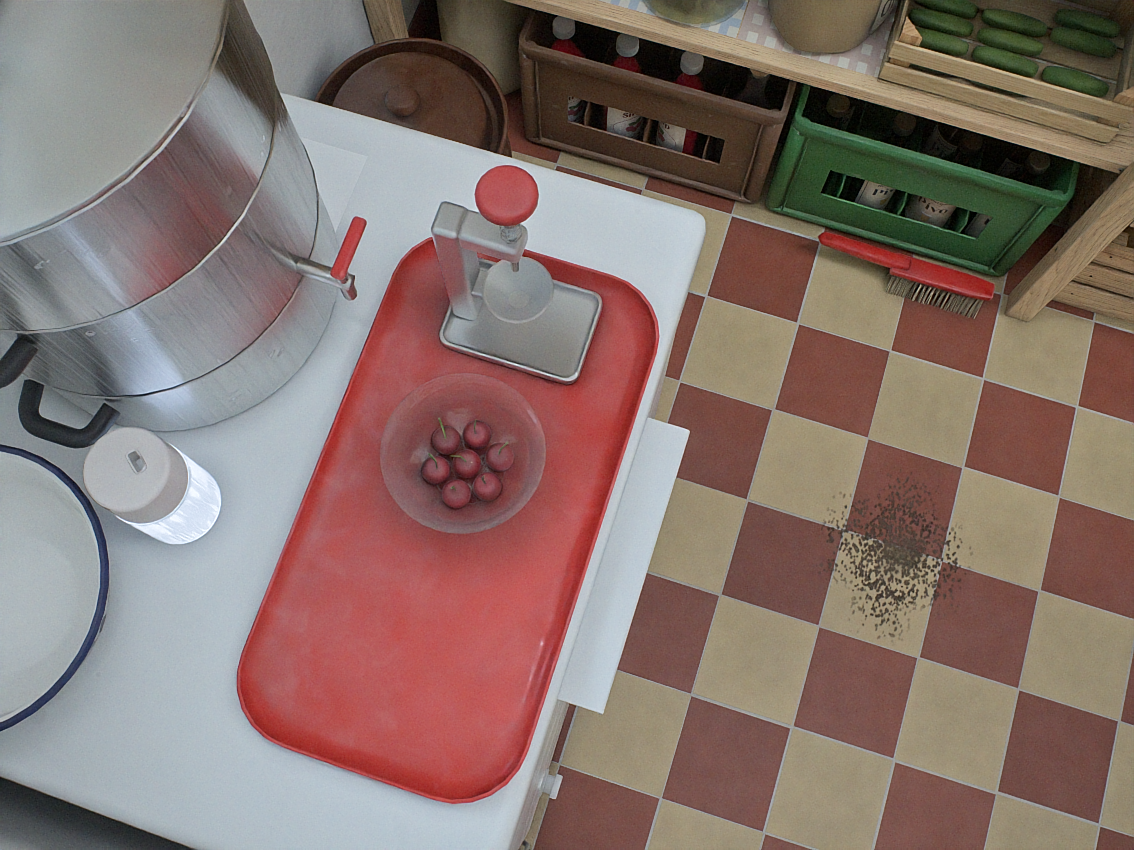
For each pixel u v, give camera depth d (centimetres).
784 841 154.9
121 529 81.4
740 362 175.0
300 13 142.5
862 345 175.7
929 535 167.0
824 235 173.1
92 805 76.2
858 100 179.0
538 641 78.7
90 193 51.9
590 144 181.0
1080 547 166.5
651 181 183.9
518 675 78.0
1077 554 166.2
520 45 160.5
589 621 81.1
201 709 77.8
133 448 71.5
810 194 174.0
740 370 174.6
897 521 167.7
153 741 77.2
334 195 89.0
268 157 64.9
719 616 163.8
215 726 77.4
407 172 89.6
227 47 56.6
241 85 59.1
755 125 161.3
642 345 84.7
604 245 87.7
